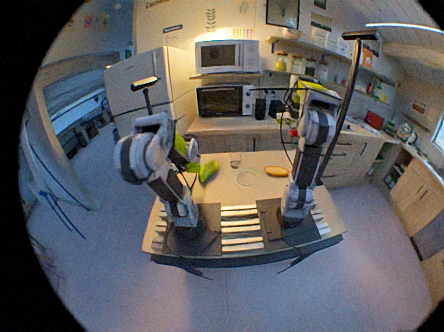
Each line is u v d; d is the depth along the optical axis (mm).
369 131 1150
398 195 1205
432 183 647
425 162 783
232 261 375
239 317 612
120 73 486
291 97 424
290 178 359
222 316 607
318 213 486
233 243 388
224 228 427
